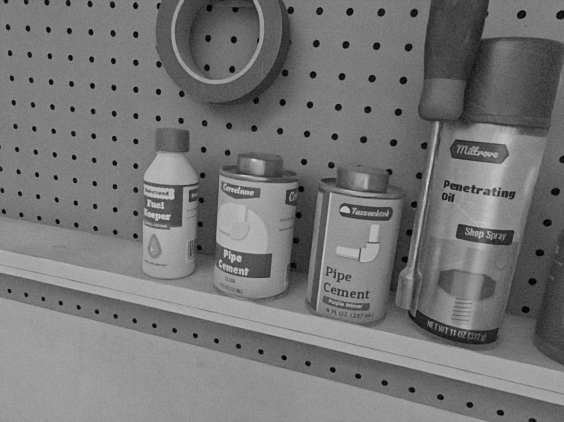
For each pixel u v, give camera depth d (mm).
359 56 341
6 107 452
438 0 237
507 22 308
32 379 561
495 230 264
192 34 377
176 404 500
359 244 285
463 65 239
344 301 296
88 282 332
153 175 334
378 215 281
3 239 413
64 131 438
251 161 312
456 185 269
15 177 469
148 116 406
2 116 456
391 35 331
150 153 414
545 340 286
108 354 514
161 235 341
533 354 288
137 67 399
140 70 399
